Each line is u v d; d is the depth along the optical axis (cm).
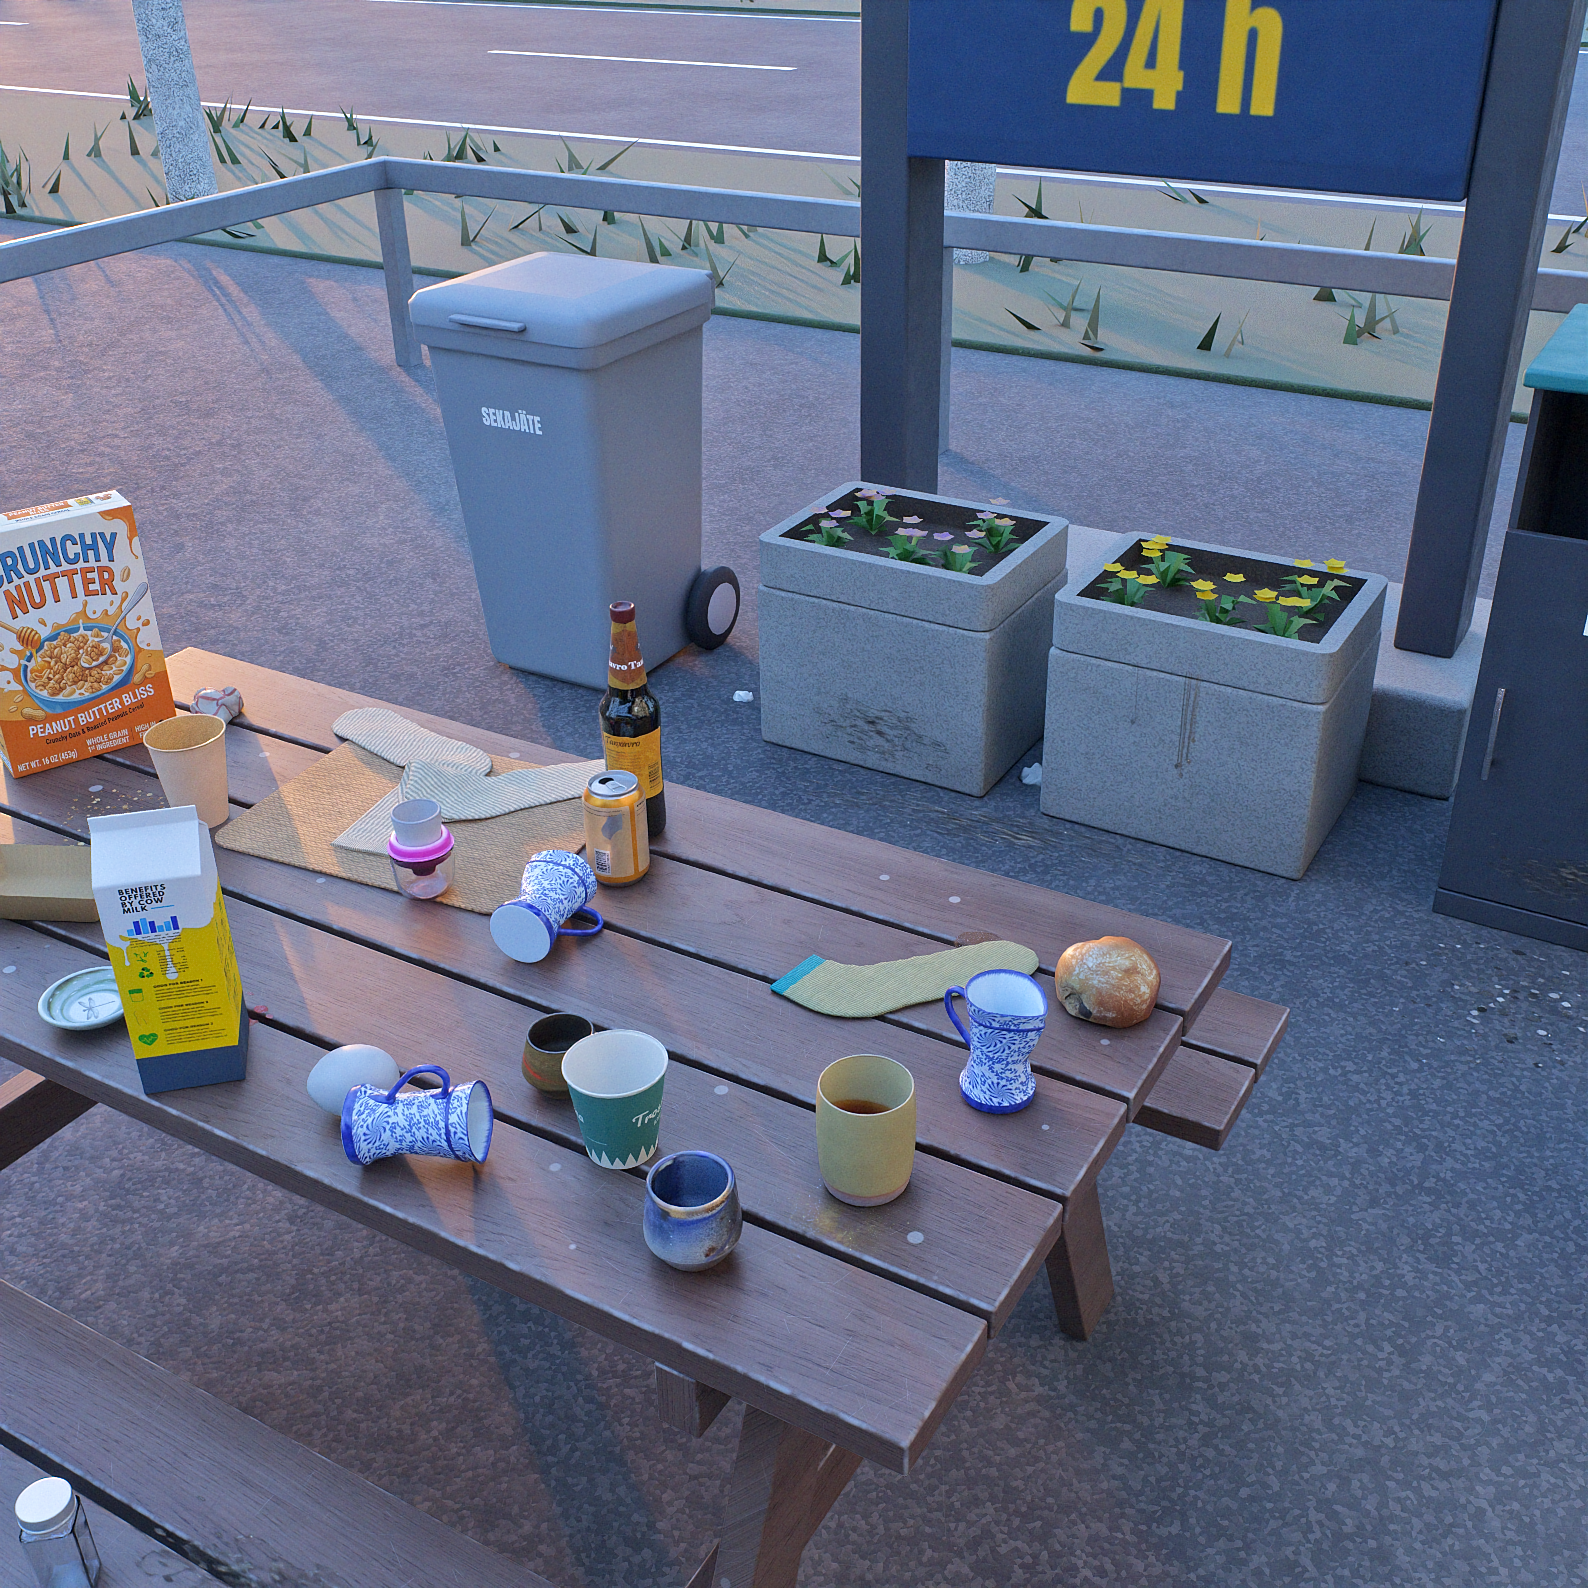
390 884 186.8
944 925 179.0
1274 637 301.9
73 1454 158.0
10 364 638.8
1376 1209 243.7
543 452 362.0
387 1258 238.4
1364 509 485.7
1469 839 299.1
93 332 677.4
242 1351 224.3
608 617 377.7
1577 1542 196.6
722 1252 134.9
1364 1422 211.7
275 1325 228.1
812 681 355.0
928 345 390.0
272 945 177.7
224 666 236.8
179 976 152.1
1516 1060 272.1
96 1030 165.6
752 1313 133.1
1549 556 271.8
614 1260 138.2
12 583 200.4
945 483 509.8
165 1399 163.3
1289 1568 194.3
